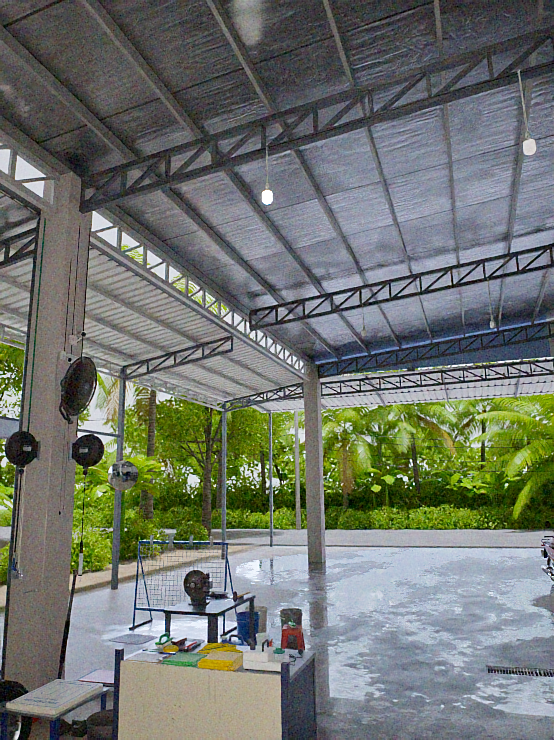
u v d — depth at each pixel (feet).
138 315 31.913
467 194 26.134
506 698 16.000
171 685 10.395
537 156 23.610
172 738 10.186
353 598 31.860
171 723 10.249
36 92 17.271
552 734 13.510
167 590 35.500
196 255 29.366
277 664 10.106
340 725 14.441
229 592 34.501
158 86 17.191
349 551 56.977
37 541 17.805
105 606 30.546
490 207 27.574
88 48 15.885
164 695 10.400
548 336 46.496
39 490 18.169
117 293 28.727
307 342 47.014
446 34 16.746
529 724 14.150
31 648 17.106
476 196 26.396
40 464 18.360
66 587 18.436
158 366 38.435
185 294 29.496
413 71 17.384
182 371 43.955
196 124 19.548
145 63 16.532
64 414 19.106
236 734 9.829
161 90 17.357
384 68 17.873
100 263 25.610
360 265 32.816
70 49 15.845
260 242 28.709
